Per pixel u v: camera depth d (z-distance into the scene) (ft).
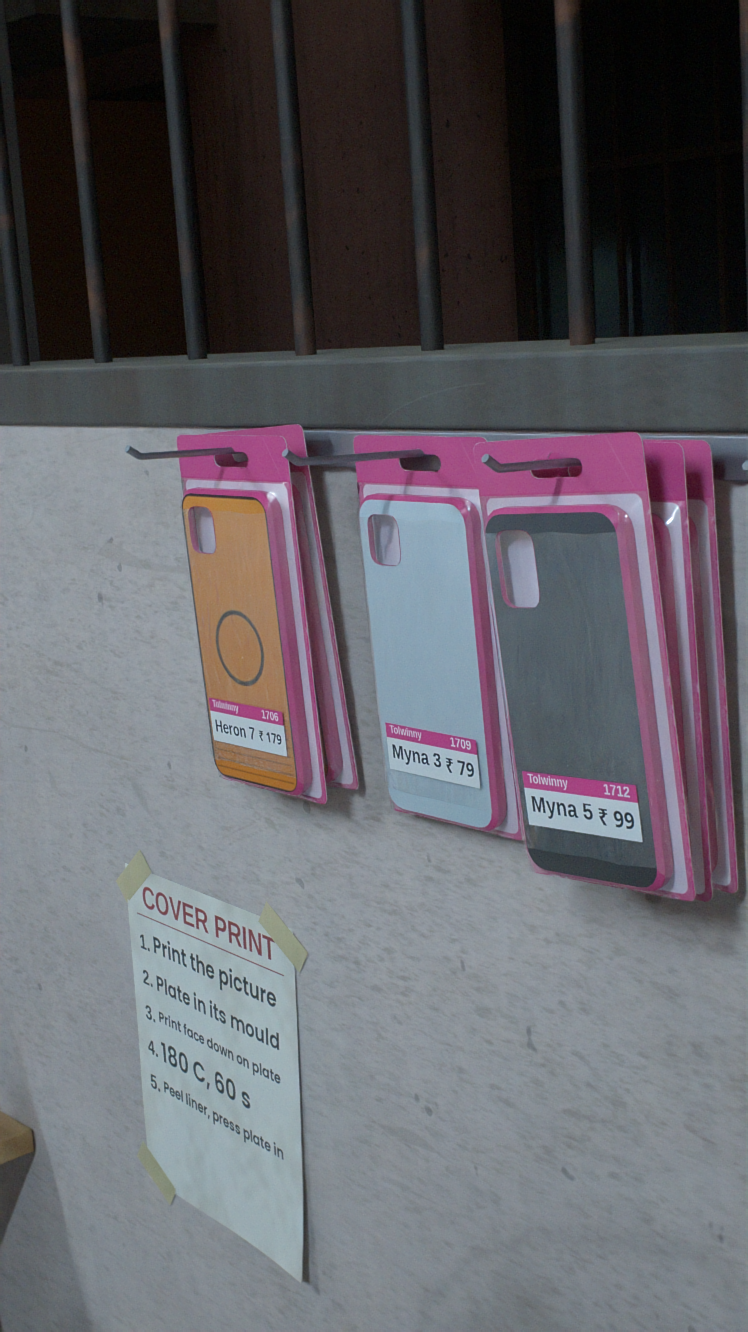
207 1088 3.661
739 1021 2.556
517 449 2.448
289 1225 3.503
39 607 3.835
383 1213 3.288
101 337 3.778
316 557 3.015
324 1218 3.436
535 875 2.821
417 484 2.783
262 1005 3.454
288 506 2.949
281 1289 3.596
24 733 3.984
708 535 2.374
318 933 3.285
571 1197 2.893
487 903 2.919
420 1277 3.238
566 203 2.739
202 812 3.502
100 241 3.752
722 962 2.560
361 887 3.163
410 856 3.045
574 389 2.560
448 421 2.766
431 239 2.991
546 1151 2.919
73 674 3.778
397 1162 3.228
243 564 3.027
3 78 4.329
